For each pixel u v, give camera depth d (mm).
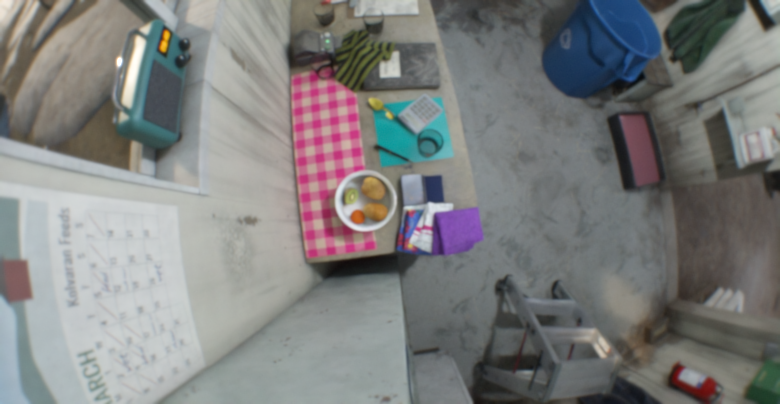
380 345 416
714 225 1689
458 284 1660
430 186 962
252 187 639
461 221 920
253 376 316
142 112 314
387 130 996
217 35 482
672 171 1556
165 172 422
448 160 986
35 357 65
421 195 955
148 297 256
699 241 1672
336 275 1198
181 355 281
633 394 1049
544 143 1768
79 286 152
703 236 1677
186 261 357
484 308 1640
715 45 834
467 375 1583
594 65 1359
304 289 879
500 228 1700
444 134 995
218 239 461
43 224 118
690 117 1274
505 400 1551
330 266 1285
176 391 240
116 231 225
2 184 68
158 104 350
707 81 1026
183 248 356
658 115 1609
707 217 1700
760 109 624
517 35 1874
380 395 268
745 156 744
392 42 1013
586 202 1720
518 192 1727
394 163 982
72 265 149
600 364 878
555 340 1108
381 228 957
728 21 632
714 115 1039
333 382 305
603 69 1325
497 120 1785
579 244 1685
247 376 314
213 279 419
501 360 1593
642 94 1624
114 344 175
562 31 1480
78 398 93
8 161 76
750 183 1748
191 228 386
